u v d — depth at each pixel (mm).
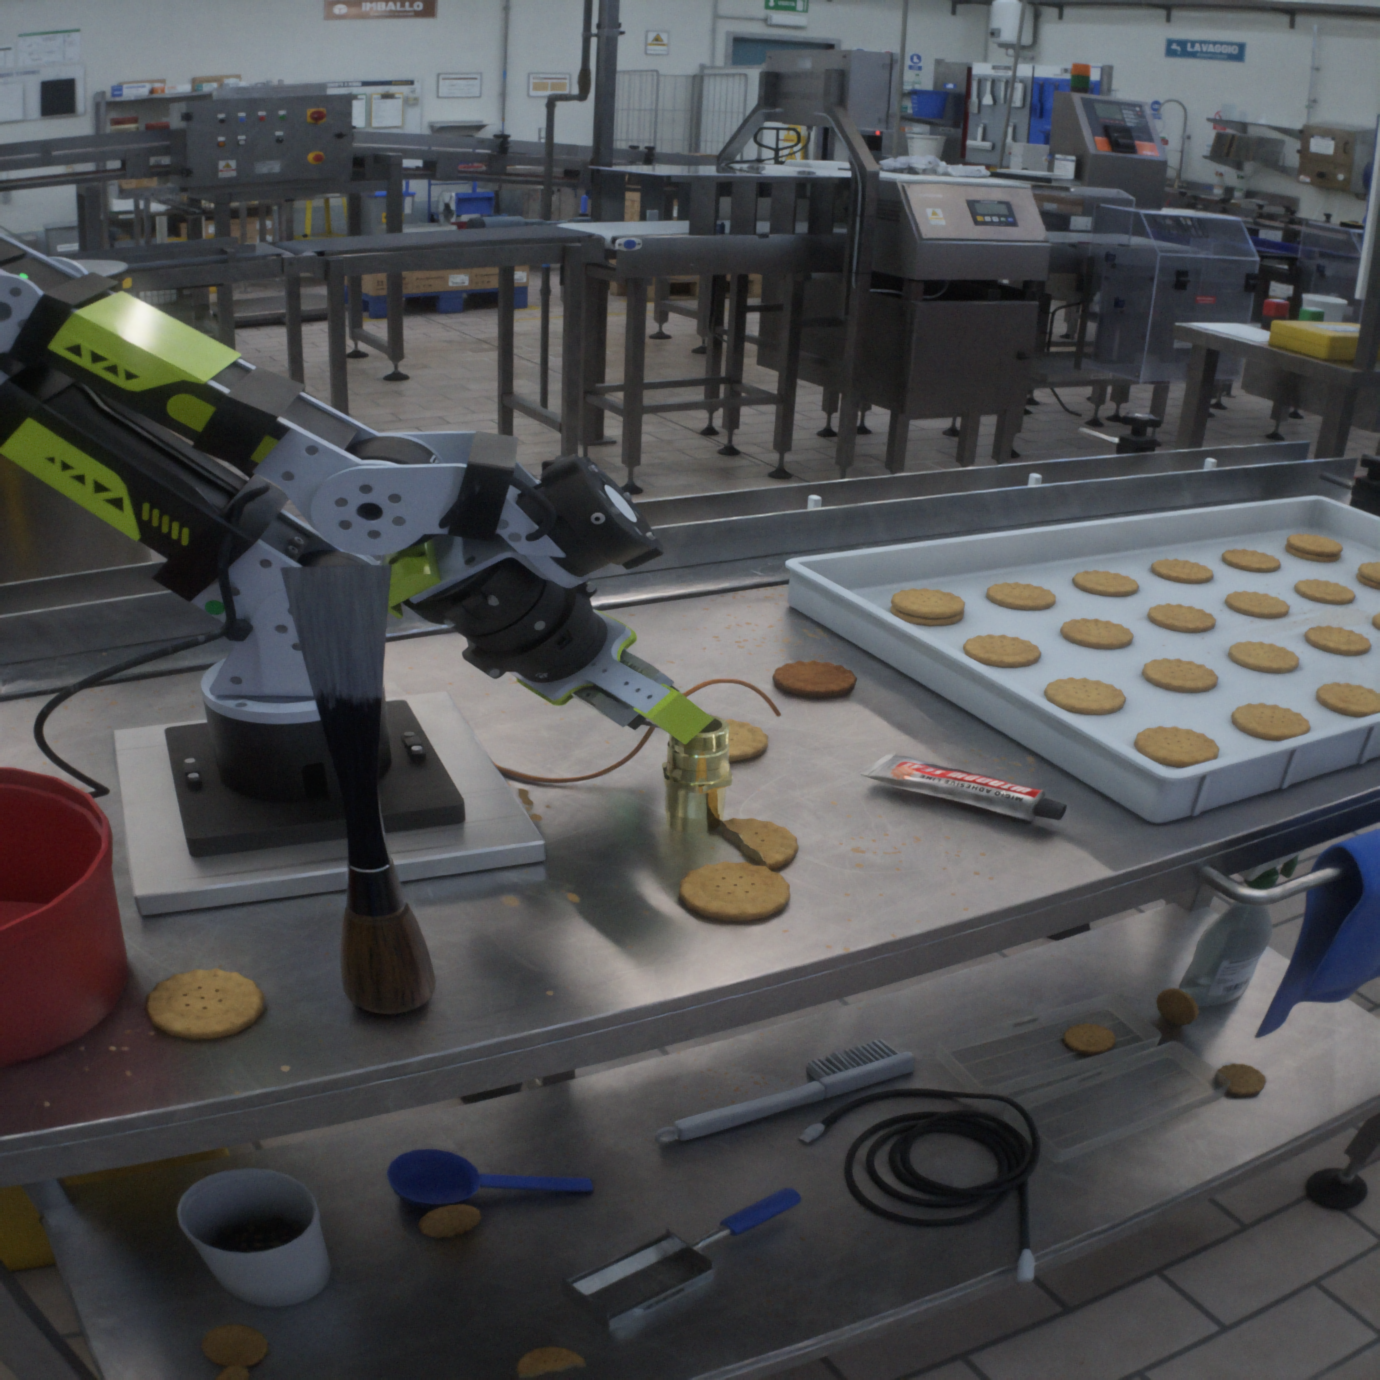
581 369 4054
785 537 1191
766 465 4318
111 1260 1028
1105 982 1479
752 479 4167
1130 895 754
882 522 1229
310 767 737
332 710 526
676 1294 1035
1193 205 6723
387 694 919
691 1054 1359
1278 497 1447
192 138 4311
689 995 632
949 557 1133
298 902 688
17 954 519
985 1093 1279
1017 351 3908
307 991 619
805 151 8998
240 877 679
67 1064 553
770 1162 1209
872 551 1095
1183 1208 1176
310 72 8641
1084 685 938
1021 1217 1129
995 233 3654
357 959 585
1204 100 8985
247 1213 1055
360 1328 986
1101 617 1076
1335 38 7755
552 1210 1139
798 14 9894
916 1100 1295
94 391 659
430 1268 1060
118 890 686
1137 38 9281
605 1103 1283
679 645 1009
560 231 3573
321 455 634
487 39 9034
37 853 646
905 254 3621
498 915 686
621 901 702
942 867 740
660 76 9762
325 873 689
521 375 5493
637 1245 1101
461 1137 1226
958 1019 1419
